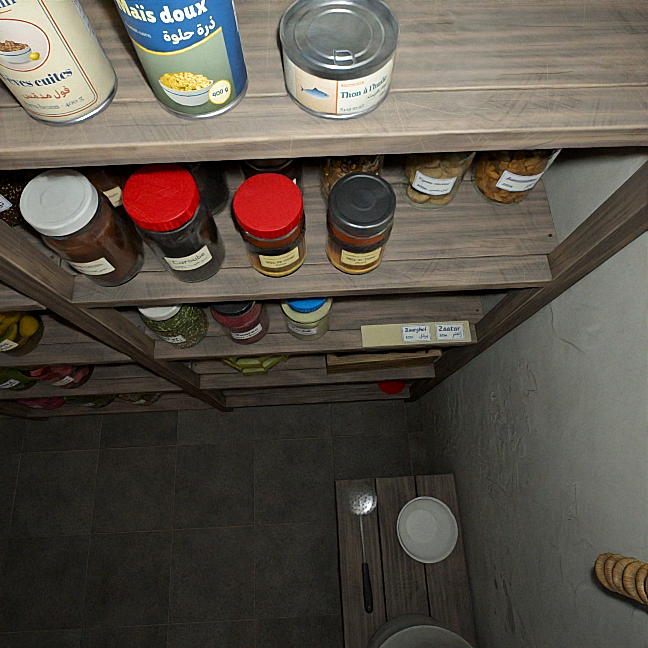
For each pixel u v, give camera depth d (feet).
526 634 2.966
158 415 5.684
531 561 2.854
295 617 4.967
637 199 1.494
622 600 1.981
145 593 5.027
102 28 1.193
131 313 3.078
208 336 3.036
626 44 1.192
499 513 3.344
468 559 4.115
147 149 1.087
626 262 1.867
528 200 2.178
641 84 1.150
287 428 5.646
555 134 1.113
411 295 3.141
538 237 2.111
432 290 2.076
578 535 2.311
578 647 2.348
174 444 5.569
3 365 2.952
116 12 1.213
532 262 2.068
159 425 5.643
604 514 2.088
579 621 2.330
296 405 5.742
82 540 5.199
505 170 1.923
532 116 1.107
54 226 1.541
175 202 1.576
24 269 1.679
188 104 1.045
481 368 3.580
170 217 1.556
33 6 0.839
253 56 1.163
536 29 1.206
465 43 1.186
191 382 3.870
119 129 1.082
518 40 1.192
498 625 3.452
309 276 2.034
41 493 5.363
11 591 5.016
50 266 1.848
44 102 1.013
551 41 1.192
